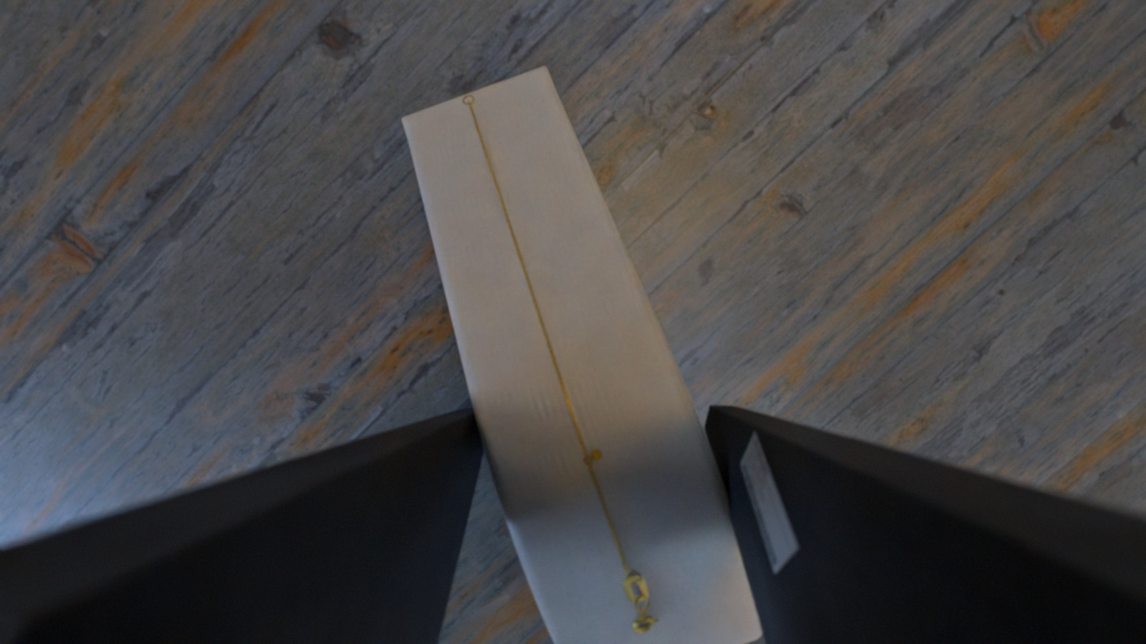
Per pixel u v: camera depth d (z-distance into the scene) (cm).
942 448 17.7
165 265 15.2
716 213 15.8
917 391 17.3
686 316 16.3
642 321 10.5
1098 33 15.4
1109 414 17.8
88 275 15.1
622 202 15.6
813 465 6.0
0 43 13.9
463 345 11.0
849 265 16.3
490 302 11.2
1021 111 15.7
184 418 16.1
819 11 14.9
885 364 17.0
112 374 15.7
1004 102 15.7
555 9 14.5
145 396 15.9
